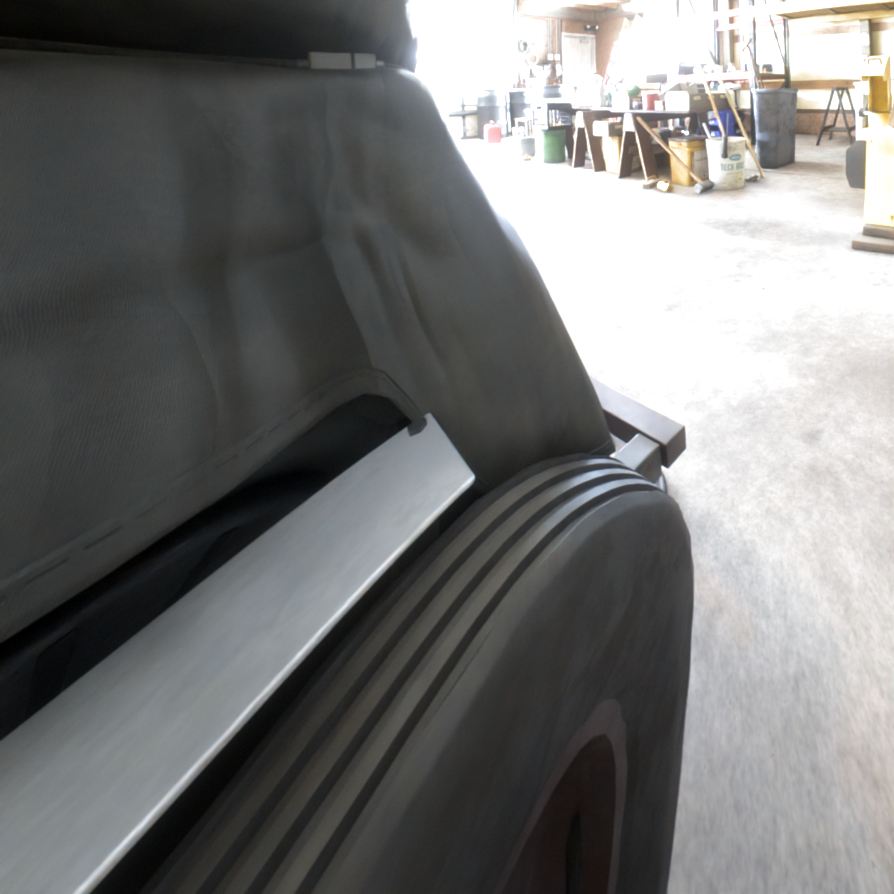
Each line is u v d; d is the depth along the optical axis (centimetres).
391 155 30.7
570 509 25.7
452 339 28.7
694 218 237.8
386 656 20.4
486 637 20.3
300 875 17.0
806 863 37.7
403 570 24.4
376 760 18.2
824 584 49.4
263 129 24.6
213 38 25.1
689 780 39.8
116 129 20.4
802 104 655.1
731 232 211.8
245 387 19.5
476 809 18.9
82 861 15.0
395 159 30.8
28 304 17.4
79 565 16.6
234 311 20.5
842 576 50.1
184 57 25.0
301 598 18.3
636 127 336.5
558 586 22.2
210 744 15.9
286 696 30.6
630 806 28.9
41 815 15.9
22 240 17.9
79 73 21.0
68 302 17.8
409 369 26.6
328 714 19.4
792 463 66.3
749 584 49.3
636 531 27.6
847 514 56.7
